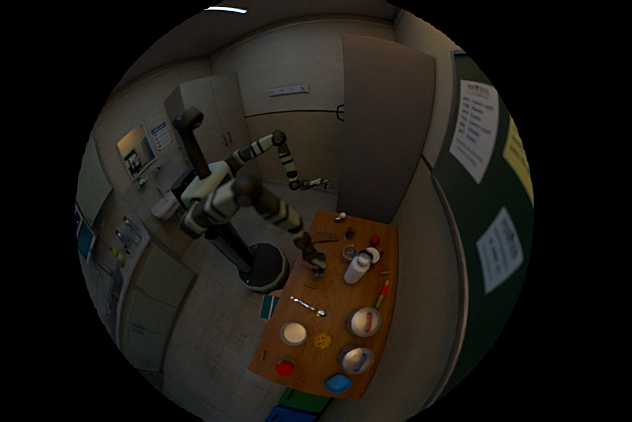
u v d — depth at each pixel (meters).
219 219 0.394
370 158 0.712
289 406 0.301
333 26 0.434
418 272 0.433
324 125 1.451
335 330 0.492
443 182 0.344
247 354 0.841
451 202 0.292
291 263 1.504
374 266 0.677
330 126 1.437
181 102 0.722
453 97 0.158
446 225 0.322
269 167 2.227
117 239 0.537
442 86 0.200
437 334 0.167
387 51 0.235
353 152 0.727
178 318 0.967
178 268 1.065
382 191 0.837
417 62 0.203
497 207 0.090
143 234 0.733
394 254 0.704
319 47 0.713
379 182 0.800
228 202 0.343
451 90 0.159
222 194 0.342
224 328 1.007
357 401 0.191
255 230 1.827
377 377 0.259
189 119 0.294
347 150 0.732
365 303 0.558
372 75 0.374
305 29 0.524
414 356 0.188
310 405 0.288
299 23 0.444
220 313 1.116
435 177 0.403
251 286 1.117
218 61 0.888
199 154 0.442
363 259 0.463
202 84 0.789
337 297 0.597
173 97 0.663
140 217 0.888
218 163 0.591
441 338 0.141
